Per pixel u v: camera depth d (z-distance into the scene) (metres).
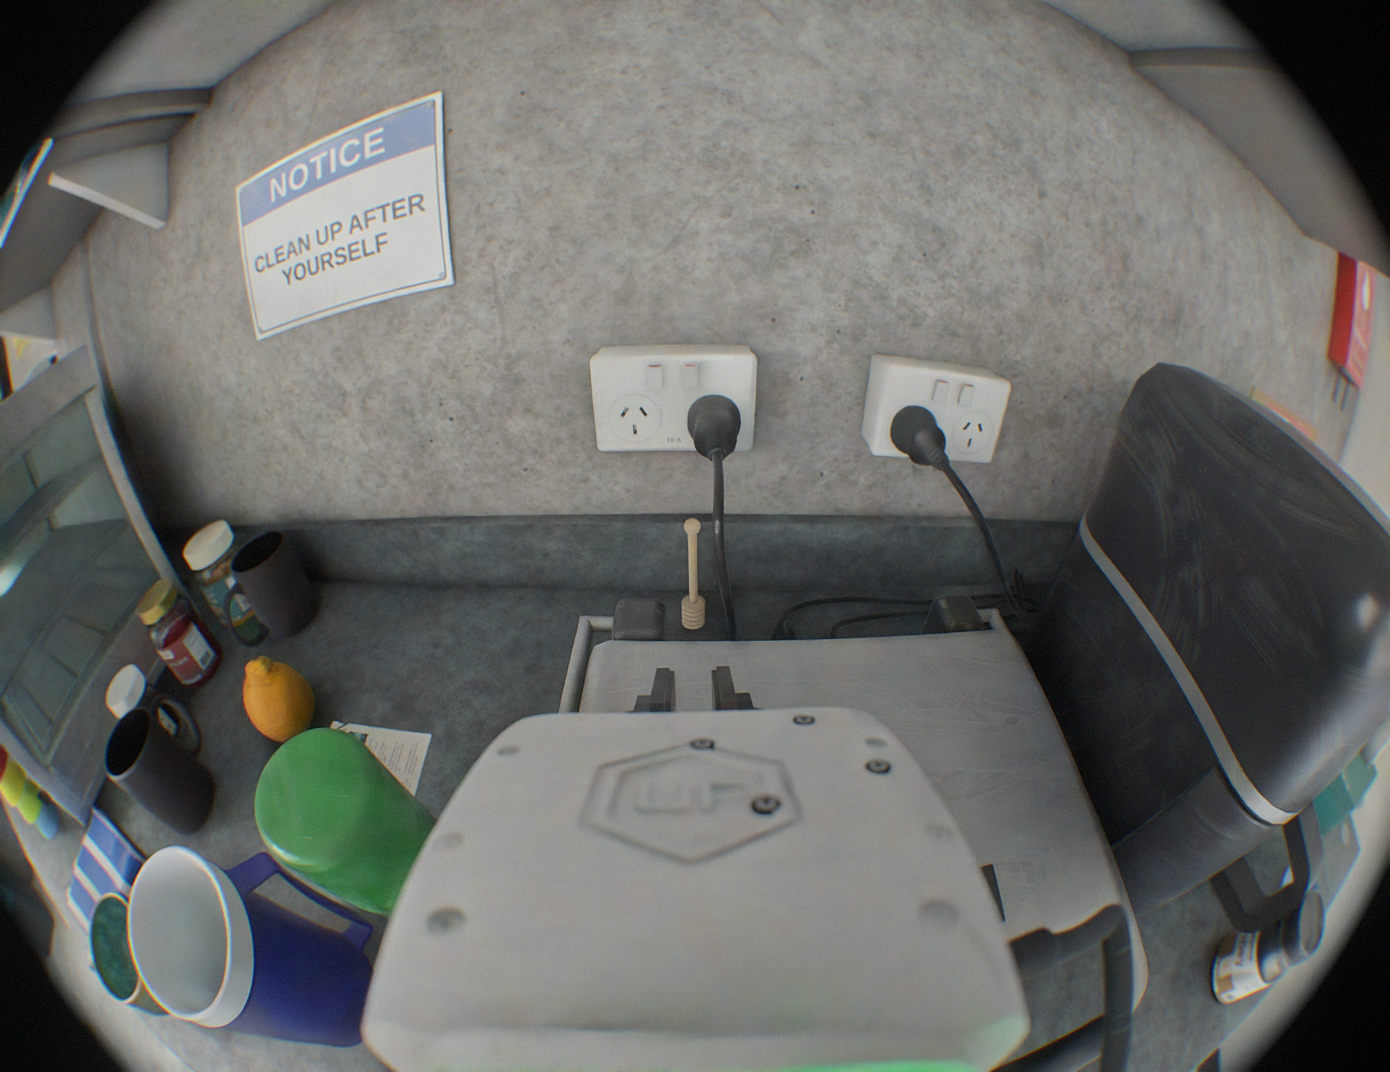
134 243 0.203
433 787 0.307
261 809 0.099
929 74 0.202
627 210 0.291
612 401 0.344
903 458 0.409
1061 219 0.256
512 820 0.074
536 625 0.447
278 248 0.269
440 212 0.278
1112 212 0.237
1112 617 0.224
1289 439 0.096
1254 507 0.112
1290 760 0.071
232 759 0.286
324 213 0.259
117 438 0.357
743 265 0.317
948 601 0.335
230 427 0.376
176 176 0.178
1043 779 0.197
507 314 0.337
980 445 0.354
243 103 0.160
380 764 0.130
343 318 0.325
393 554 0.463
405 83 0.202
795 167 0.267
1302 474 0.083
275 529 0.445
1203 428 0.145
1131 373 0.329
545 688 0.389
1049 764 0.203
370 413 0.383
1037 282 0.296
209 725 0.308
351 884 0.102
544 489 0.435
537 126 0.245
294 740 0.123
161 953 0.067
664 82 0.227
